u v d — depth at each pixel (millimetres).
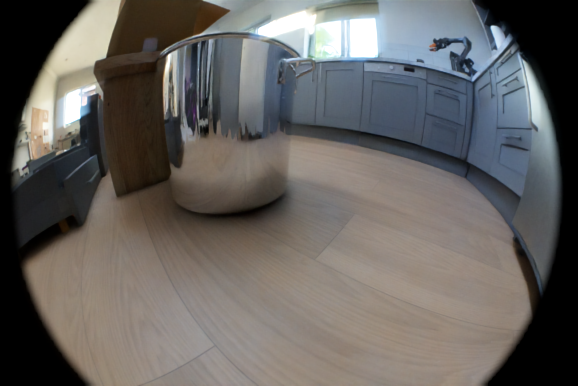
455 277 182
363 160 962
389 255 261
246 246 281
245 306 178
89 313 77
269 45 237
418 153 1209
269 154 344
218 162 296
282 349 130
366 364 104
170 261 224
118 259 193
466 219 357
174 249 251
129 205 362
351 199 465
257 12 2097
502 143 329
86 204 290
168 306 154
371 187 559
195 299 175
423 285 189
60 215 162
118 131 341
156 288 172
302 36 1897
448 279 184
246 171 325
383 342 125
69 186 181
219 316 160
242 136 292
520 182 189
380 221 363
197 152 281
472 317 97
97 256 176
